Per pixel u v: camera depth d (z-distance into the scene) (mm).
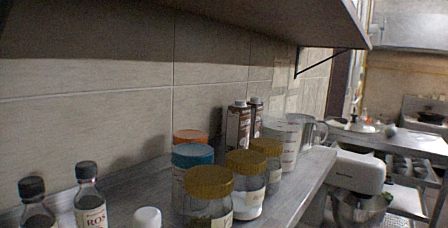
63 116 313
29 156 283
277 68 893
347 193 1038
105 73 354
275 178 407
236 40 634
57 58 294
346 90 2570
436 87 4065
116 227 308
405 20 3452
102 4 330
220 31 571
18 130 269
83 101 333
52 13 279
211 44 551
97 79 345
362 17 2841
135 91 404
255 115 627
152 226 200
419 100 4190
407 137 1168
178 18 455
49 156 304
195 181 269
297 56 1046
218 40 570
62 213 321
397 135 1196
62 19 290
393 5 4252
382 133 1218
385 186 1353
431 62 4059
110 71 360
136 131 419
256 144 406
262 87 815
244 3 367
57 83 300
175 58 466
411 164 1246
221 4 384
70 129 324
